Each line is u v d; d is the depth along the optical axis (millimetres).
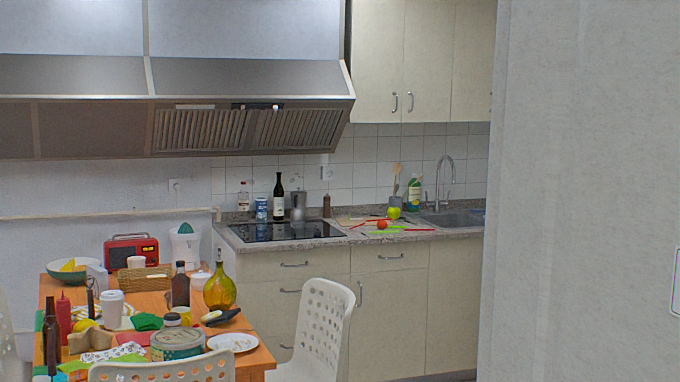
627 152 800
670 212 745
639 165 784
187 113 3647
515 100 999
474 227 4171
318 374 3232
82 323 2878
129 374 2423
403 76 4108
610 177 827
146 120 3607
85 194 3959
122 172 4003
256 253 3724
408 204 4555
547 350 963
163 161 4066
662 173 753
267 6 3790
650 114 766
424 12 4085
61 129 3524
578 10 878
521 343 1008
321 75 3866
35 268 3940
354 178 4458
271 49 3835
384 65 4059
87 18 3516
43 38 3468
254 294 3758
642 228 783
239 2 3740
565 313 915
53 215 3871
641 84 777
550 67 922
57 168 3890
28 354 4005
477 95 4284
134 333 2958
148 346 2838
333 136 4060
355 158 4438
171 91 3545
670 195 744
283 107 3743
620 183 812
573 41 888
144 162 4033
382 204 4538
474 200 4752
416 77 4136
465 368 4269
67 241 3970
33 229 3903
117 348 2744
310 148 4100
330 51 3943
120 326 3016
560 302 929
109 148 3710
